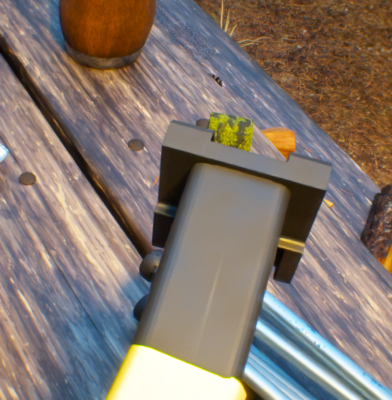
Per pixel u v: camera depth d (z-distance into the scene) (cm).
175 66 114.4
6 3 119.9
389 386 82.2
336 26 269.0
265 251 39.4
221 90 112.1
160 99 108.9
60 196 94.3
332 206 145.1
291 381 79.1
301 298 88.9
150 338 36.6
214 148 41.5
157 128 104.8
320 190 40.9
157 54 115.7
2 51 115.6
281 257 48.1
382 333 87.0
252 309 37.8
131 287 86.7
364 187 149.7
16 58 111.8
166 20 178.2
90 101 106.7
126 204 94.8
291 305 88.0
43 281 85.5
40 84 107.7
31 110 103.9
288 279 48.2
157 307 37.4
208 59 170.1
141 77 111.6
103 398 76.8
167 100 109.0
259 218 40.2
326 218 97.9
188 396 35.1
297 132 157.8
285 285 89.9
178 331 36.9
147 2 106.1
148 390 35.0
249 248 39.3
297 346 74.0
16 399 75.3
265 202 40.7
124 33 106.5
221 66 169.1
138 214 94.0
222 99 110.8
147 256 76.8
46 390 76.5
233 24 260.4
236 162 41.2
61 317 82.7
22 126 101.6
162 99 109.0
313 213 42.8
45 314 82.6
